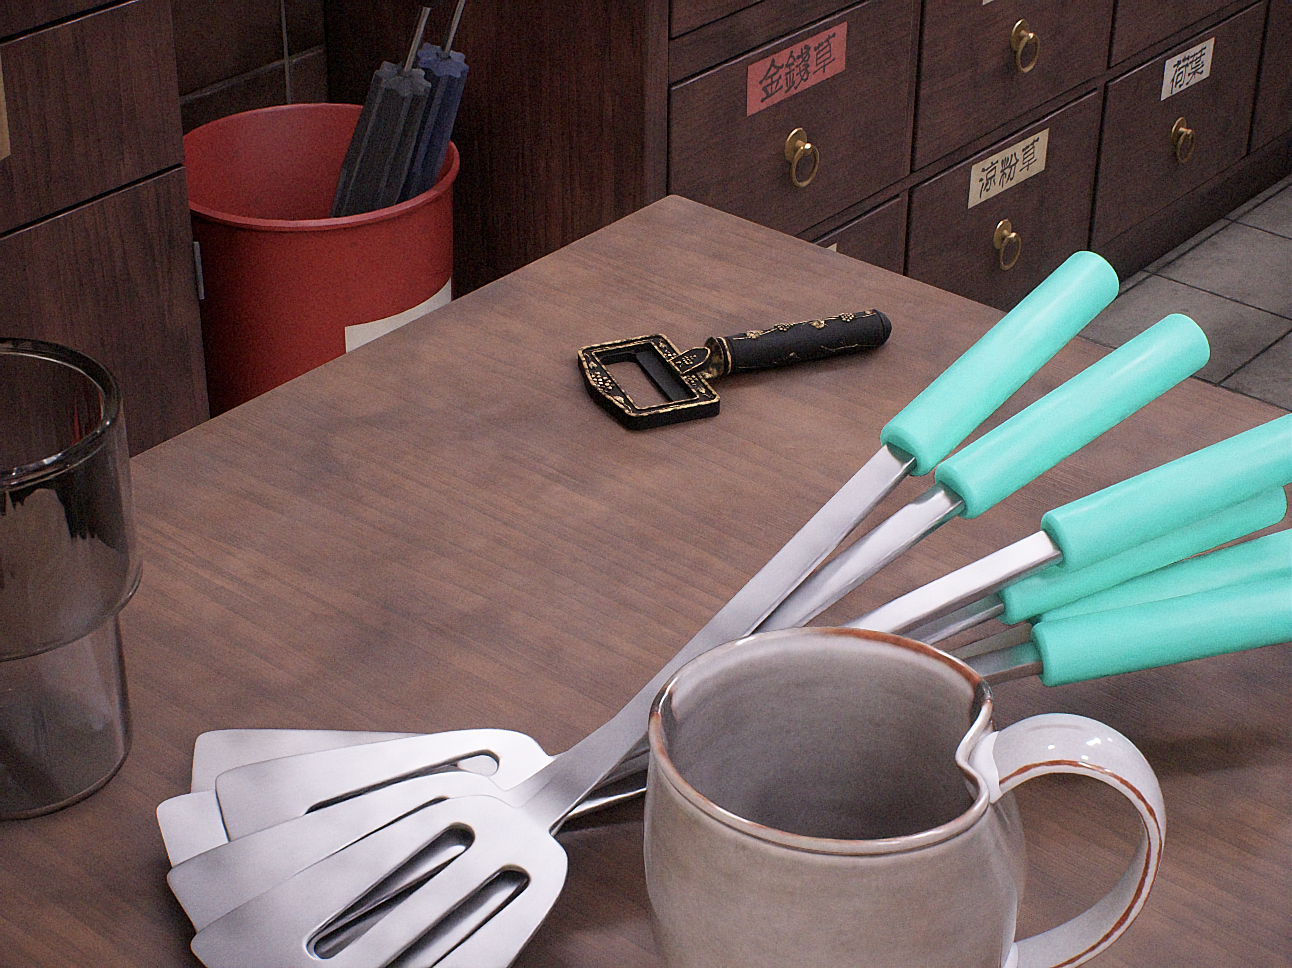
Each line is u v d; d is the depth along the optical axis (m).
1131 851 0.689
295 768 0.685
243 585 0.799
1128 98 2.795
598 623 0.782
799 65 2.269
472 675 0.758
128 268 1.927
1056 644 0.699
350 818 0.665
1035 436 0.712
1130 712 0.744
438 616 0.785
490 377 0.920
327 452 0.872
